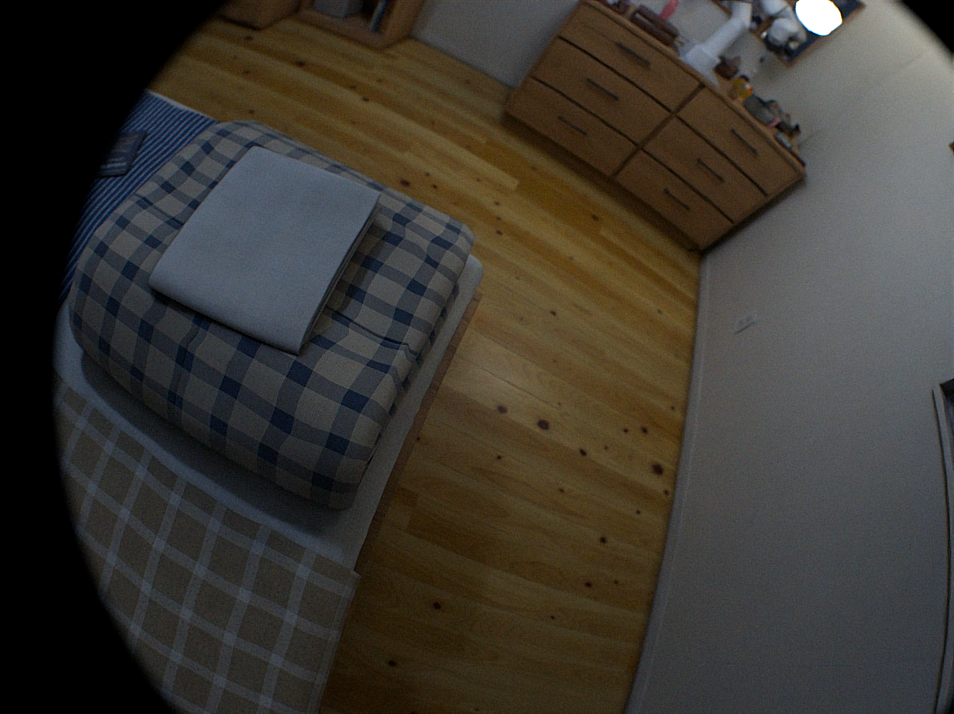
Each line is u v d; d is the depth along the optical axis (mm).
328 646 581
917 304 992
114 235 403
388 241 716
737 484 1371
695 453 1637
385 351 638
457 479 1228
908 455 862
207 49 1149
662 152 1773
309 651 549
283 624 543
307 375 542
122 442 476
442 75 1818
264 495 610
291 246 573
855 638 746
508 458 1332
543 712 1073
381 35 1639
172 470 527
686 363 1904
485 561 1180
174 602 447
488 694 1025
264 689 475
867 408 1042
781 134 1638
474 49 1881
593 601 1296
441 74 1818
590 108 1677
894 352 1022
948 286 899
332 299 627
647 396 1713
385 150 1487
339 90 1469
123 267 411
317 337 573
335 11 1497
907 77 1225
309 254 585
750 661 960
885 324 1086
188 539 503
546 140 1906
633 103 1608
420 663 977
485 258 1549
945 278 915
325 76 1455
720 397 1663
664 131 1682
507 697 1046
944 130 997
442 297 734
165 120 644
